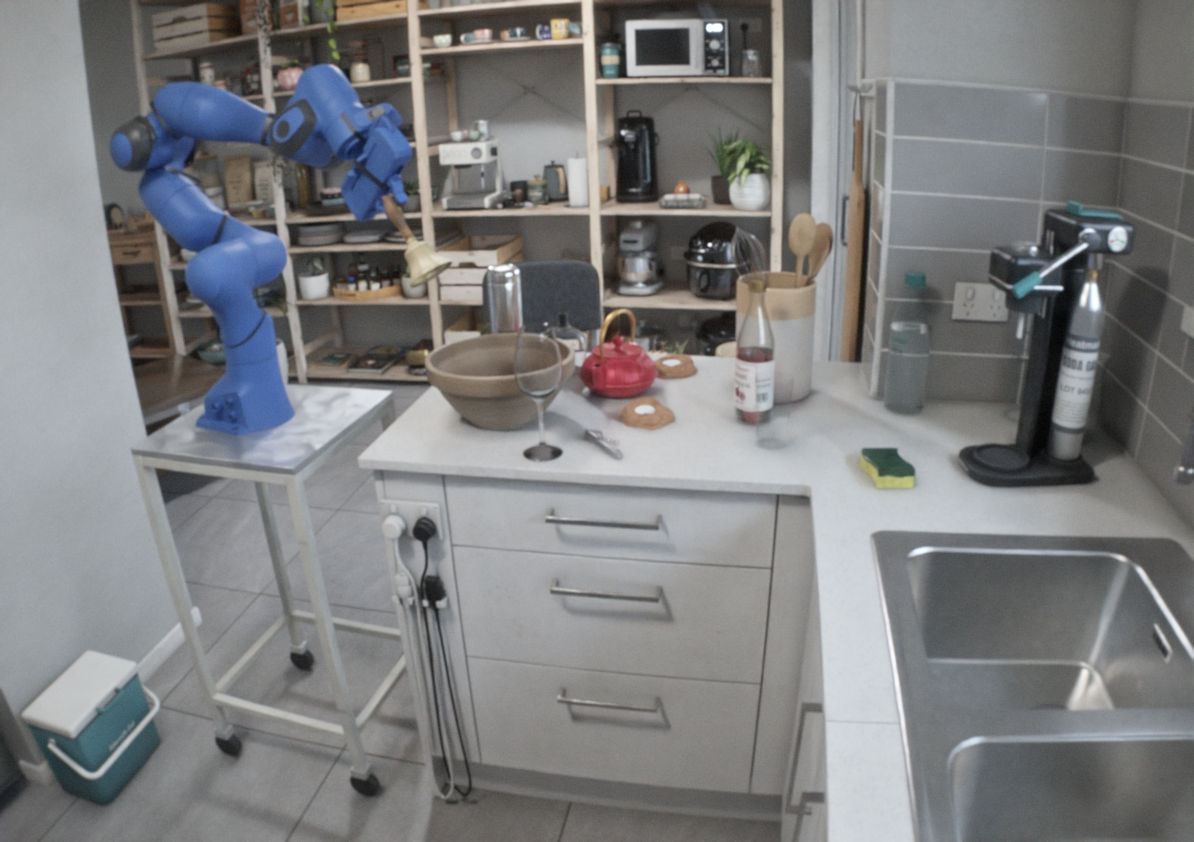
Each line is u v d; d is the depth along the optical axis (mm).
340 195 4215
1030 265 1159
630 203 4088
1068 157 1397
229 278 1525
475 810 1800
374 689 2207
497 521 1502
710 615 1488
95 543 2026
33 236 1752
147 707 1914
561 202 4208
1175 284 1178
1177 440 1167
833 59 3437
